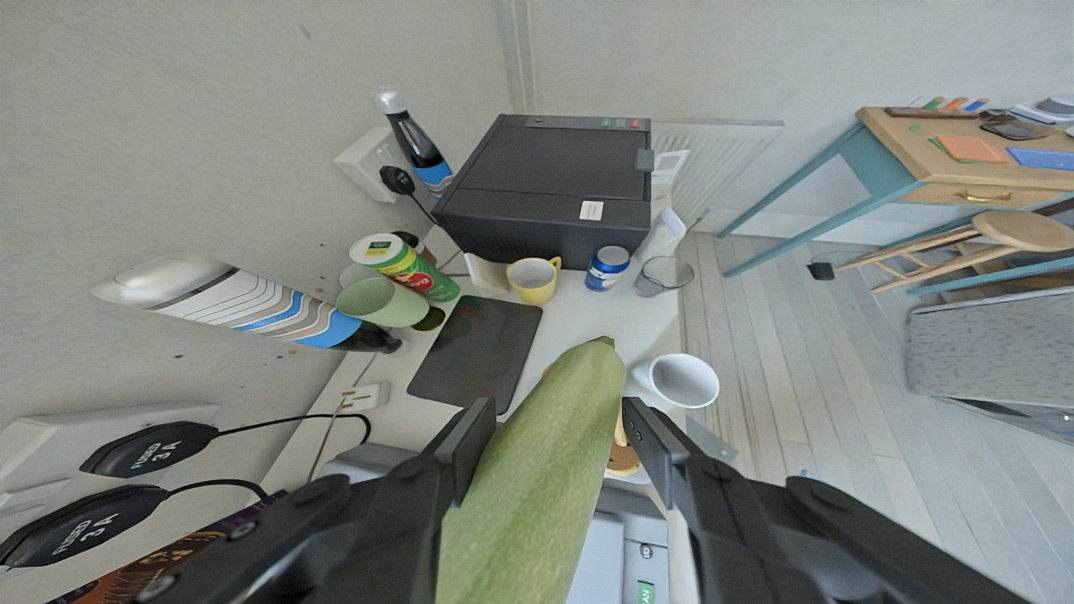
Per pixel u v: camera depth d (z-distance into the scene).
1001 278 0.925
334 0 0.282
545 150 0.383
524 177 0.346
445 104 0.512
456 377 0.338
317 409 0.332
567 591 0.053
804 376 0.983
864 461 0.832
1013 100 0.673
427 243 0.492
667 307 0.397
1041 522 0.739
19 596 0.172
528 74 0.772
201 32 0.198
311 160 0.293
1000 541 0.721
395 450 0.294
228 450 0.271
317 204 0.309
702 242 1.382
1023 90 0.650
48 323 0.162
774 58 0.656
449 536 0.054
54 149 0.153
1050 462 0.814
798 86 0.708
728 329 1.100
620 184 0.331
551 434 0.074
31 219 0.151
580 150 0.379
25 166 0.147
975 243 1.173
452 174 0.420
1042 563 0.695
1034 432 0.795
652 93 0.777
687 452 0.056
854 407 0.919
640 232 0.293
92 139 0.164
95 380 0.183
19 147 0.144
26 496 0.148
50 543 0.150
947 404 0.879
